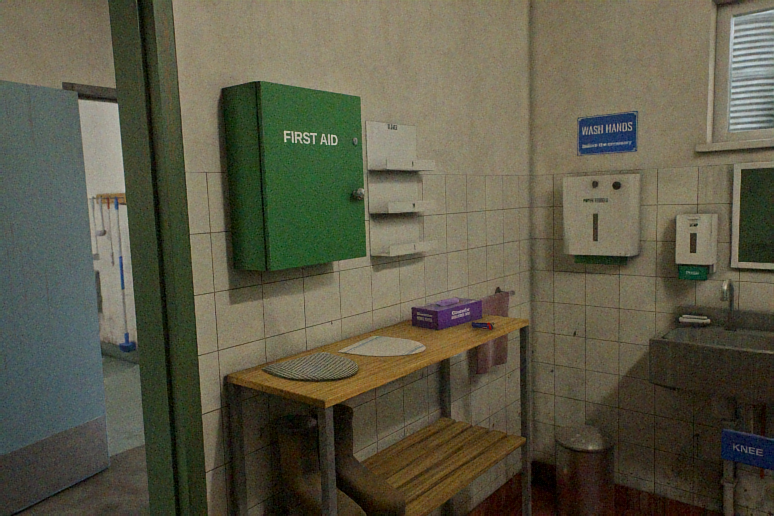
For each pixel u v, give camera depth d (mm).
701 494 2545
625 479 2742
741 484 2446
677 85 2437
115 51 1500
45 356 2989
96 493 3059
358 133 1703
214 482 1558
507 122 2679
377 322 2038
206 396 1527
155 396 1557
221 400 1562
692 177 2437
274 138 1469
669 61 2447
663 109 2478
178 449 1511
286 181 1504
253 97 1450
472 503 2579
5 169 2803
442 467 1914
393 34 2039
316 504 1558
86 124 5632
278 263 1495
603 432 2647
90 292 3201
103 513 2860
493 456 1982
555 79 2750
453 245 2382
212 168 1512
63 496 3045
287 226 1513
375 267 2017
